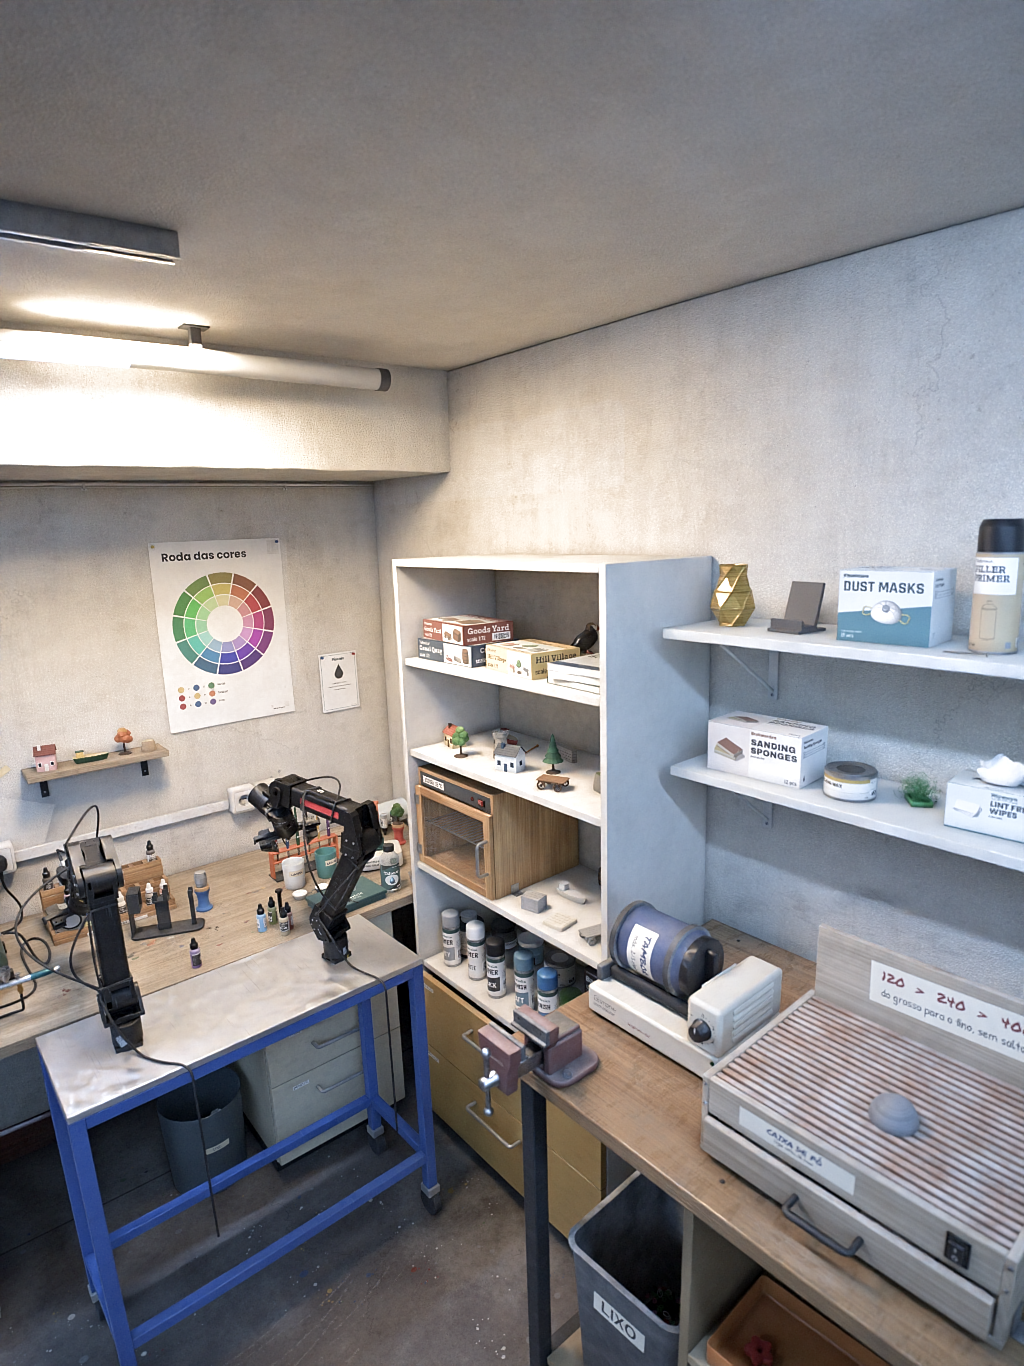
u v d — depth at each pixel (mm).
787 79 800
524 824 1993
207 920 2139
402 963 1865
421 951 2267
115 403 1737
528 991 1991
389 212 1127
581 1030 1313
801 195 1101
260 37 704
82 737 2223
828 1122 1002
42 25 664
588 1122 1198
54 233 1054
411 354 2064
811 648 1263
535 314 1711
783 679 1589
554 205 1122
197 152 919
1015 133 914
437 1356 1658
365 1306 1777
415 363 2178
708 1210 1022
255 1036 1608
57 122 829
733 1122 1070
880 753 1452
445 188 1053
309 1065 2133
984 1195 881
